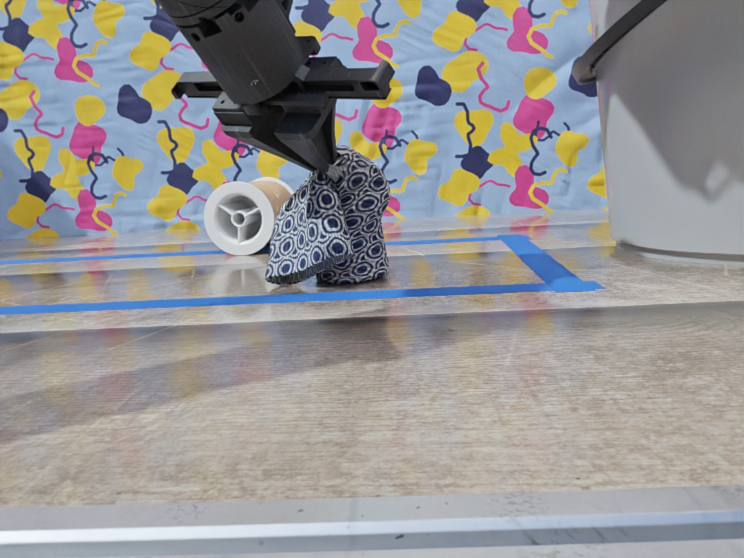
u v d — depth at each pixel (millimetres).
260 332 379
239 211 677
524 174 945
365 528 123
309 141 423
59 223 984
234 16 368
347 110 937
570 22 903
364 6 909
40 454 232
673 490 128
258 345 353
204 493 199
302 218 499
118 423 257
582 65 548
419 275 524
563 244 641
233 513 129
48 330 412
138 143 957
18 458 230
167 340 373
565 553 111
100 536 125
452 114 933
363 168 487
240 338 369
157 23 923
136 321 423
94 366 332
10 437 249
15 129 959
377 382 287
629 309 385
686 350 306
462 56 917
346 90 396
